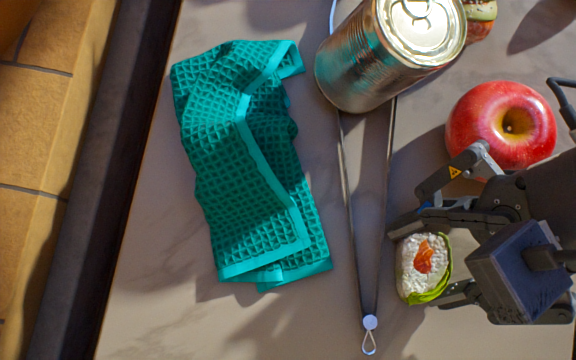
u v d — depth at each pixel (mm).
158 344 413
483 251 268
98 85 529
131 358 411
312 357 412
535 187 304
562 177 292
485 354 413
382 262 425
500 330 417
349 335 415
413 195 435
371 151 441
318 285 422
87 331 551
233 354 412
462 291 378
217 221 412
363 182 436
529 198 305
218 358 411
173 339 414
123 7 548
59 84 470
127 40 542
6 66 473
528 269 262
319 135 443
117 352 412
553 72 454
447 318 418
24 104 467
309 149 441
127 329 415
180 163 438
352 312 418
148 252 425
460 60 456
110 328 415
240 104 425
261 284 419
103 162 519
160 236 428
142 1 549
